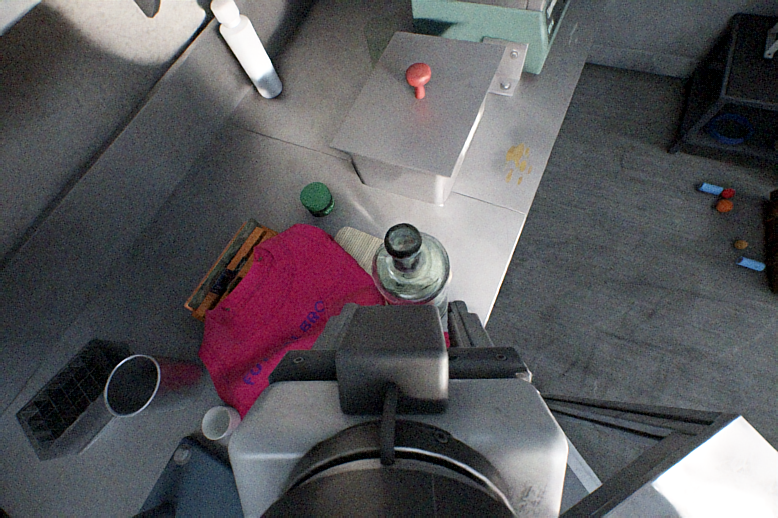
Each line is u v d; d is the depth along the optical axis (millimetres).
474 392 96
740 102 1088
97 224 463
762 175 1281
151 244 510
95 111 442
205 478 361
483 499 59
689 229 1246
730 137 1268
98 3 406
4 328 411
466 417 86
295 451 82
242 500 88
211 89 544
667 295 1172
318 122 553
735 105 1316
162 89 477
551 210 1358
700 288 1165
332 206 476
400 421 81
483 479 70
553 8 453
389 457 65
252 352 415
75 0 387
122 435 407
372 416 88
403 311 107
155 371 406
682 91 1476
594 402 576
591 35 535
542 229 1333
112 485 387
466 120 385
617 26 1442
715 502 284
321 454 73
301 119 562
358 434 74
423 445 70
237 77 580
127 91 466
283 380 110
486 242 430
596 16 549
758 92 1076
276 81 570
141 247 511
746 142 1251
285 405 94
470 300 405
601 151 1425
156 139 494
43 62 382
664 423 370
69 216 431
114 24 427
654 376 1087
